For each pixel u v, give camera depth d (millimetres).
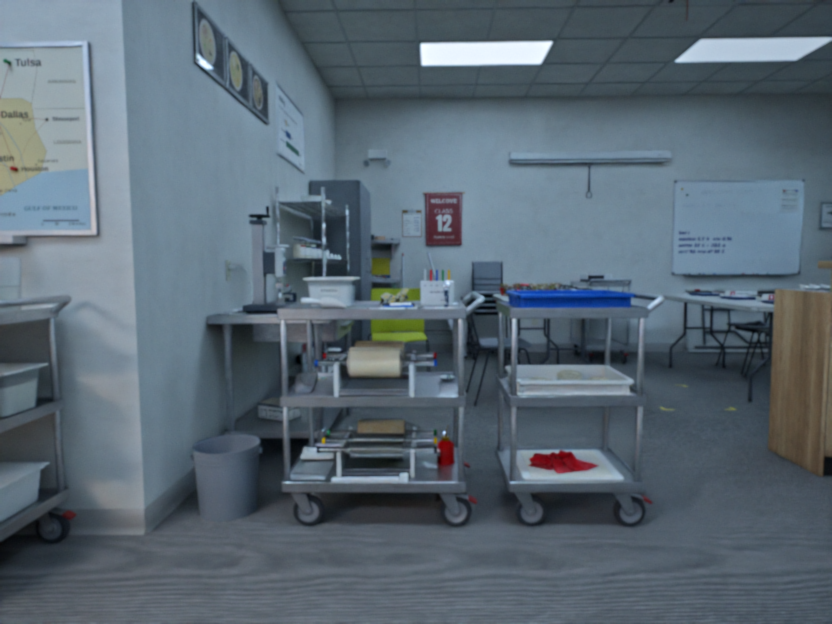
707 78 5984
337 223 5236
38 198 2113
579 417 3876
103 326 2158
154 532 2229
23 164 2104
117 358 2167
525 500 2242
